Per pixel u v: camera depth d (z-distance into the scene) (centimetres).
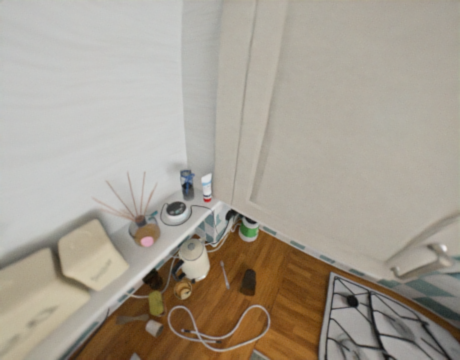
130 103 34.5
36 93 17.5
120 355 36.0
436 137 17.2
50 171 22.4
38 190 21.1
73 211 28.9
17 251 21.0
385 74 18.3
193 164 60.8
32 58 16.4
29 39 16.0
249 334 47.5
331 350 41.0
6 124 16.5
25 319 16.8
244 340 45.3
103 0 19.7
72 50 19.1
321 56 22.6
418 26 14.3
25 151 18.4
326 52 21.9
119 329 40.8
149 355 36.8
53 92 19.1
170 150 52.6
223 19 28.2
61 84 19.7
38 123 18.7
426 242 23.0
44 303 17.5
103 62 24.9
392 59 16.9
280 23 23.5
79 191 29.5
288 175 36.7
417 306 53.8
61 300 19.2
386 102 20.0
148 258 36.9
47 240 24.0
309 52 23.4
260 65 29.1
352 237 33.4
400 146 21.1
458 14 13.2
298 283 68.0
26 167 18.9
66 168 25.5
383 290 60.0
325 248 39.5
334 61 21.9
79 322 20.8
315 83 25.2
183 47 39.2
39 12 16.1
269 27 24.7
